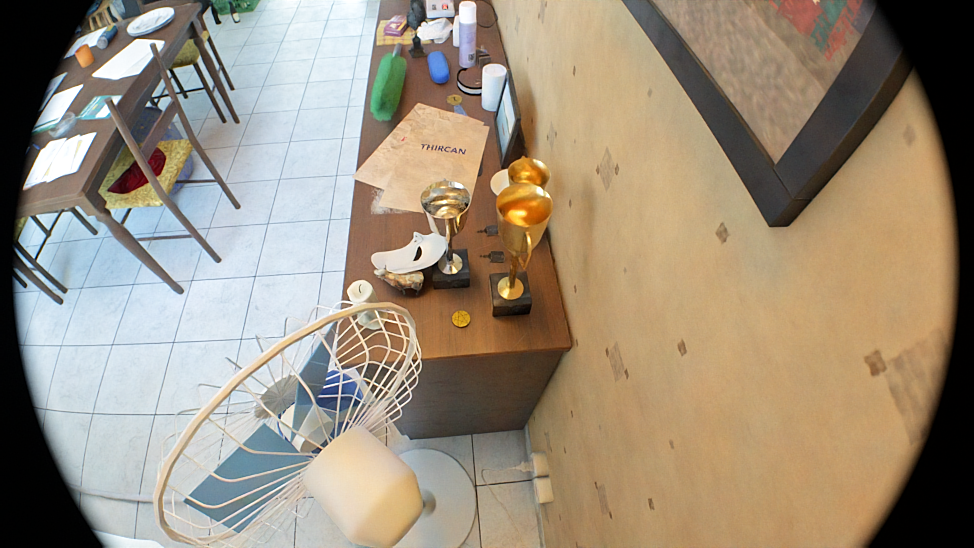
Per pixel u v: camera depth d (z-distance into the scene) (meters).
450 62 1.371
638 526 0.556
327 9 3.387
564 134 0.813
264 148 2.360
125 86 1.482
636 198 0.520
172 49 1.768
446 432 1.451
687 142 0.397
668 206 0.444
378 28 1.492
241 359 1.647
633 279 0.545
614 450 0.645
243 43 3.061
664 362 0.473
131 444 1.422
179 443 0.336
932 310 0.171
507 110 1.066
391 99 1.125
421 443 1.501
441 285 0.863
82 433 1.417
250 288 1.835
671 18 0.375
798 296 0.271
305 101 2.622
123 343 1.651
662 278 0.468
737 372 0.342
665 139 0.439
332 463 0.456
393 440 1.503
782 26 0.243
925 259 0.175
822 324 0.251
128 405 1.505
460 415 1.262
